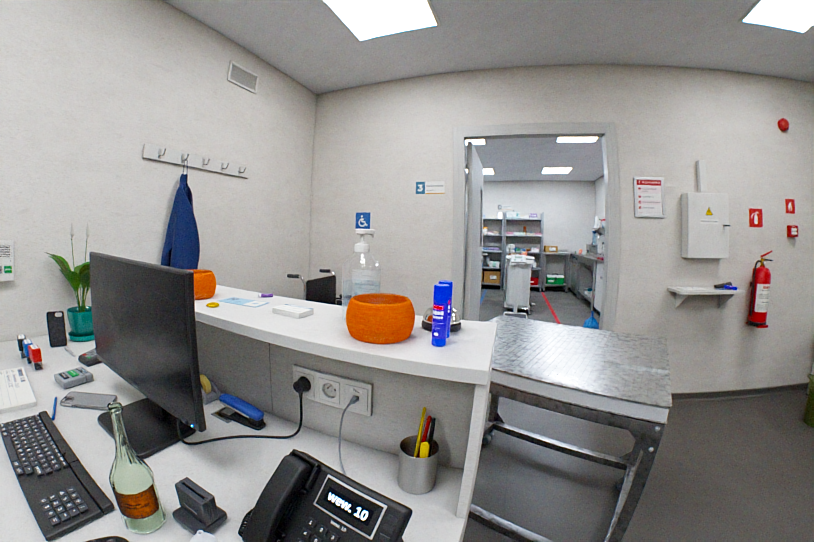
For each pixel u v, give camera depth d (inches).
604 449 54.67
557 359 41.13
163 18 58.26
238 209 86.32
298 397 29.65
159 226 63.71
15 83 32.83
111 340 26.10
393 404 25.59
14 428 16.44
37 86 36.62
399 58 91.50
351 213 112.23
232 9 64.94
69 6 38.29
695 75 65.60
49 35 36.41
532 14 63.42
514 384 37.77
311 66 97.06
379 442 26.00
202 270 35.39
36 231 39.17
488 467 55.90
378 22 72.78
